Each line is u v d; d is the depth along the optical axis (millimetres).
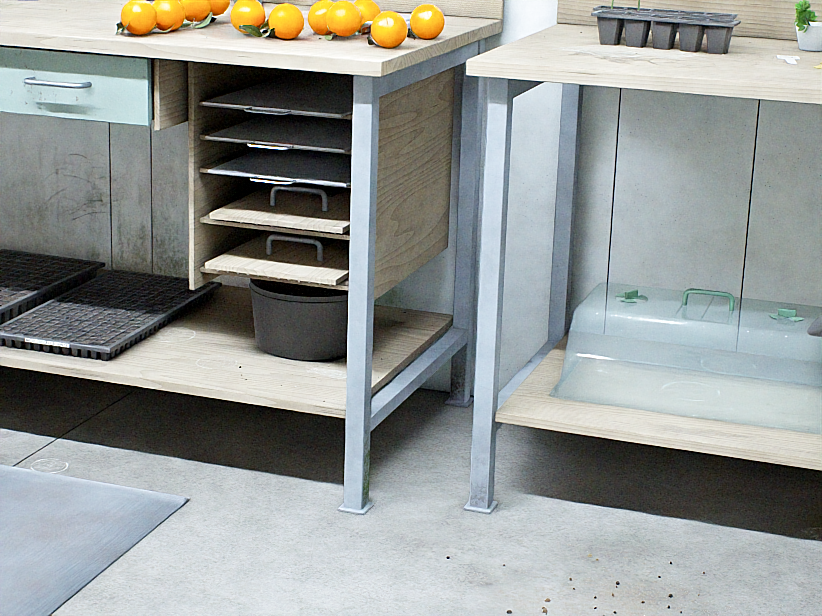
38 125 3957
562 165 3476
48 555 2871
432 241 3497
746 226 3450
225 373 3241
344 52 2906
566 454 3428
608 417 3068
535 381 3255
